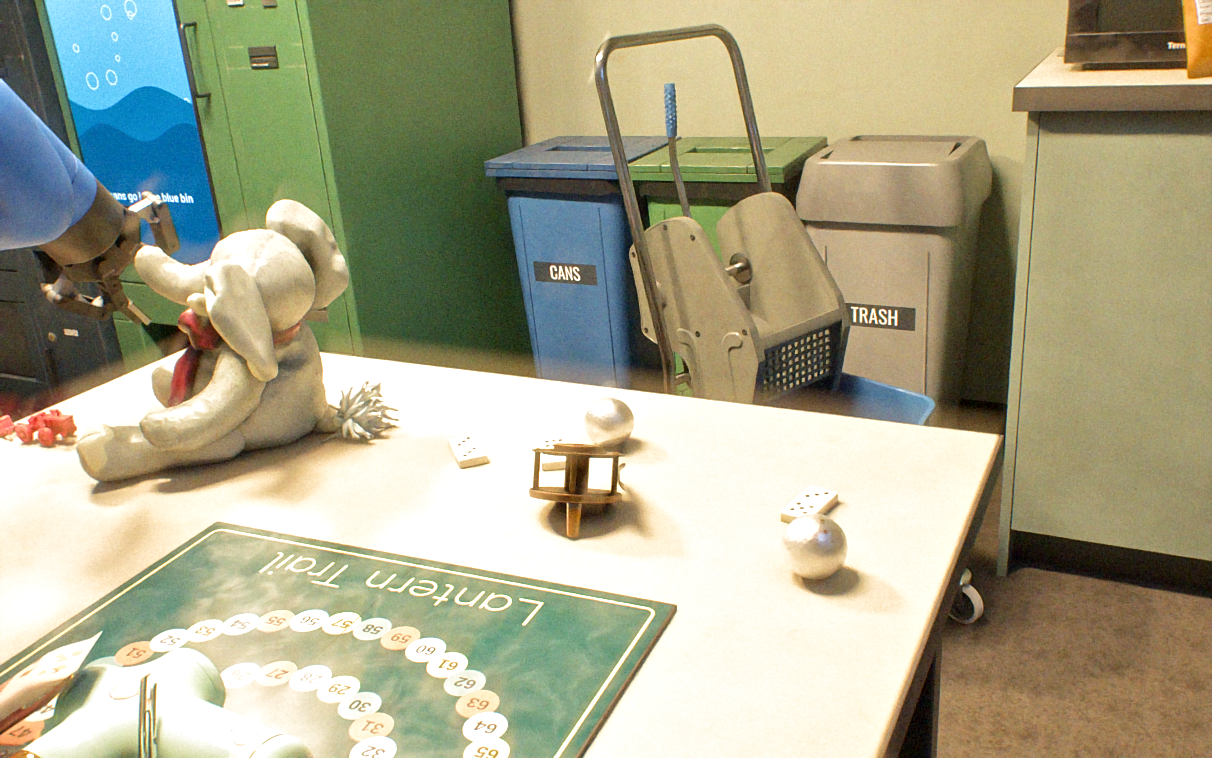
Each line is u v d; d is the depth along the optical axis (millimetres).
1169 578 1939
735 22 2468
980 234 2387
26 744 602
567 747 567
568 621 676
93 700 561
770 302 1939
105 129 2385
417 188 2386
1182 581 1930
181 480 920
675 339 1836
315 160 2149
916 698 624
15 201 749
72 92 2392
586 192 2376
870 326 2212
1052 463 1891
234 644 679
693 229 1725
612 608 686
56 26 2341
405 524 817
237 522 840
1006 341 2444
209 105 2226
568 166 2368
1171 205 1663
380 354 2331
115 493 905
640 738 575
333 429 981
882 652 629
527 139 2825
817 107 2452
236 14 2110
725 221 1967
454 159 2498
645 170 2282
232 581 751
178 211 2372
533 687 617
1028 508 1939
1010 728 1626
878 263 2151
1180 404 1760
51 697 565
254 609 715
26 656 683
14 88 2480
